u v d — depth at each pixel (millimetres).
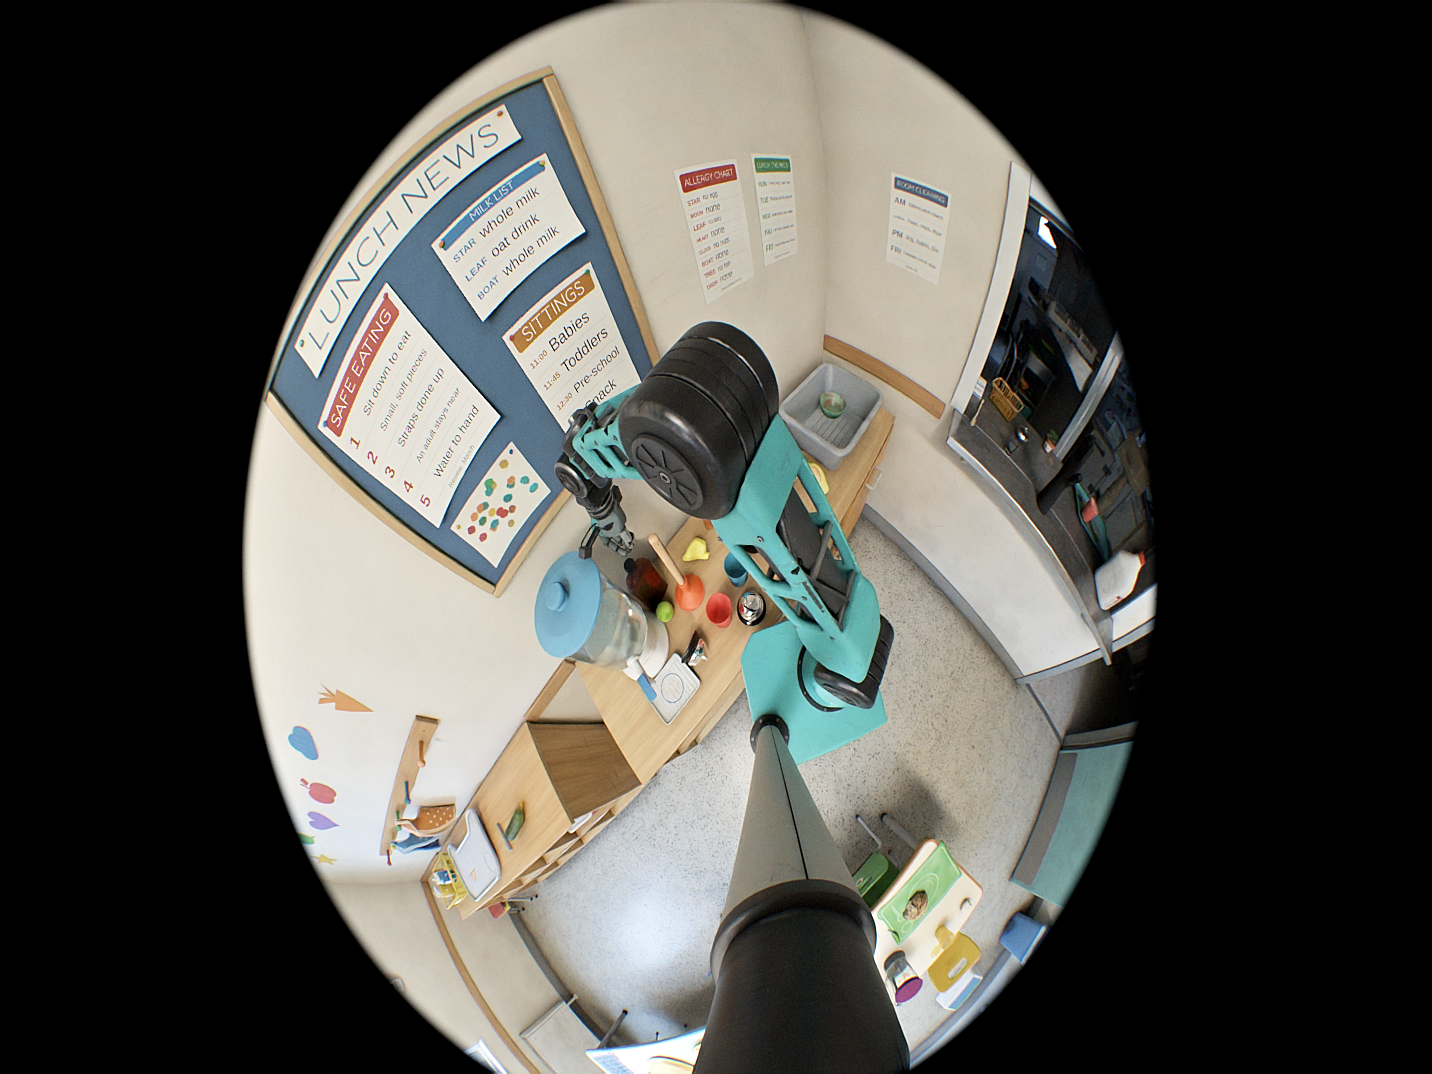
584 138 147
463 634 470
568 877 1127
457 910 581
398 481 232
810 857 59
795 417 917
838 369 867
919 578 1293
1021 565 611
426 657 394
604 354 431
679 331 529
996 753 728
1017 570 642
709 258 451
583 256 292
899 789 935
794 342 848
